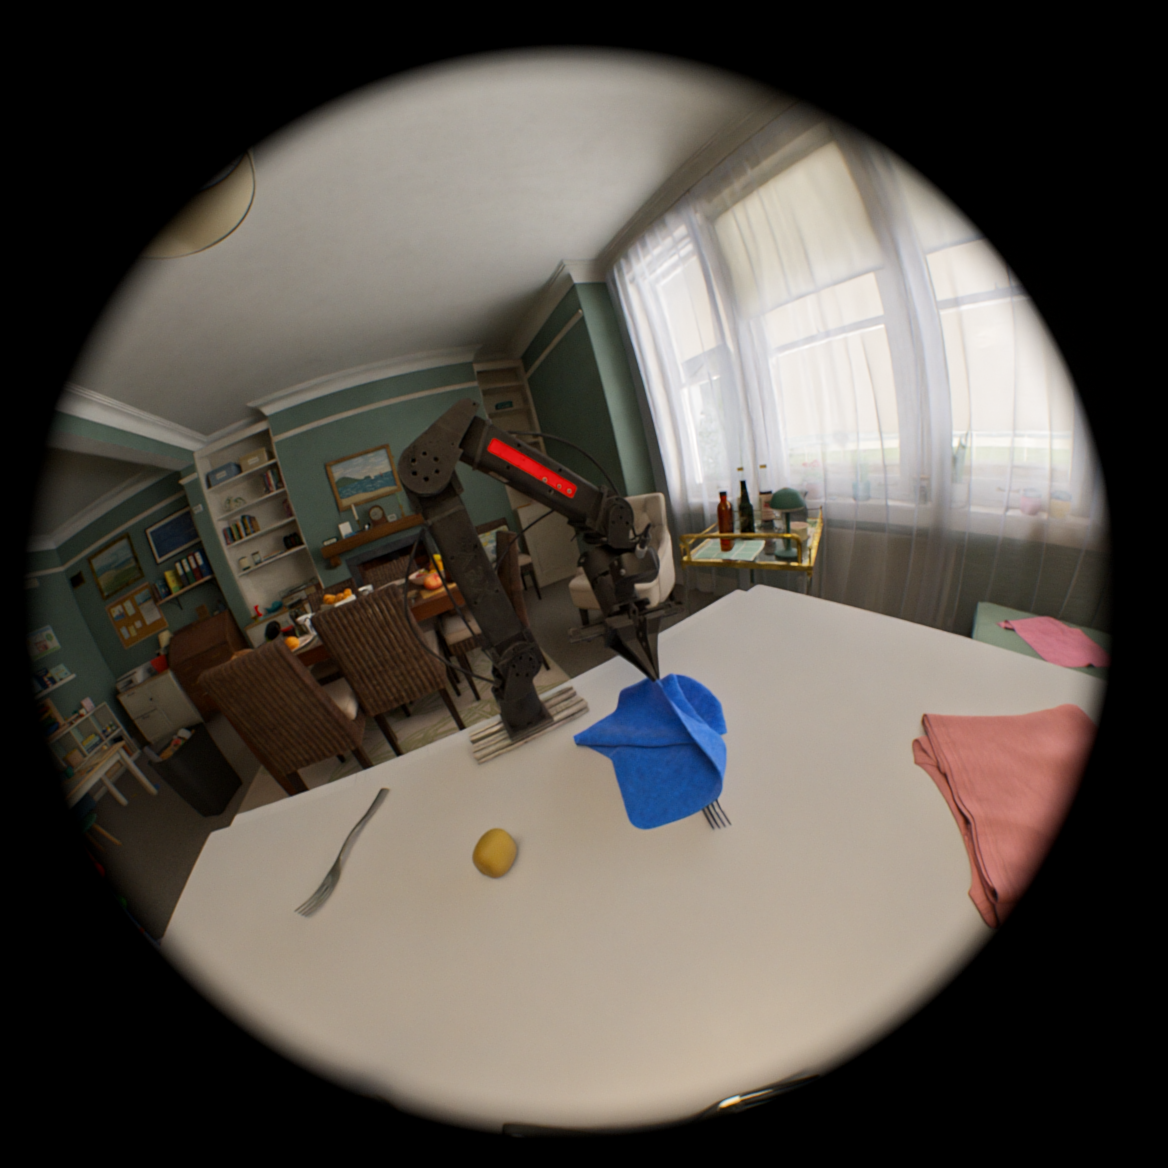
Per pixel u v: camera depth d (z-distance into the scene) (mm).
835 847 181
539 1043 104
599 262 1776
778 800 247
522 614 1785
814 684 369
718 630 575
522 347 2984
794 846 199
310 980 130
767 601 620
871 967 86
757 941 141
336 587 2003
